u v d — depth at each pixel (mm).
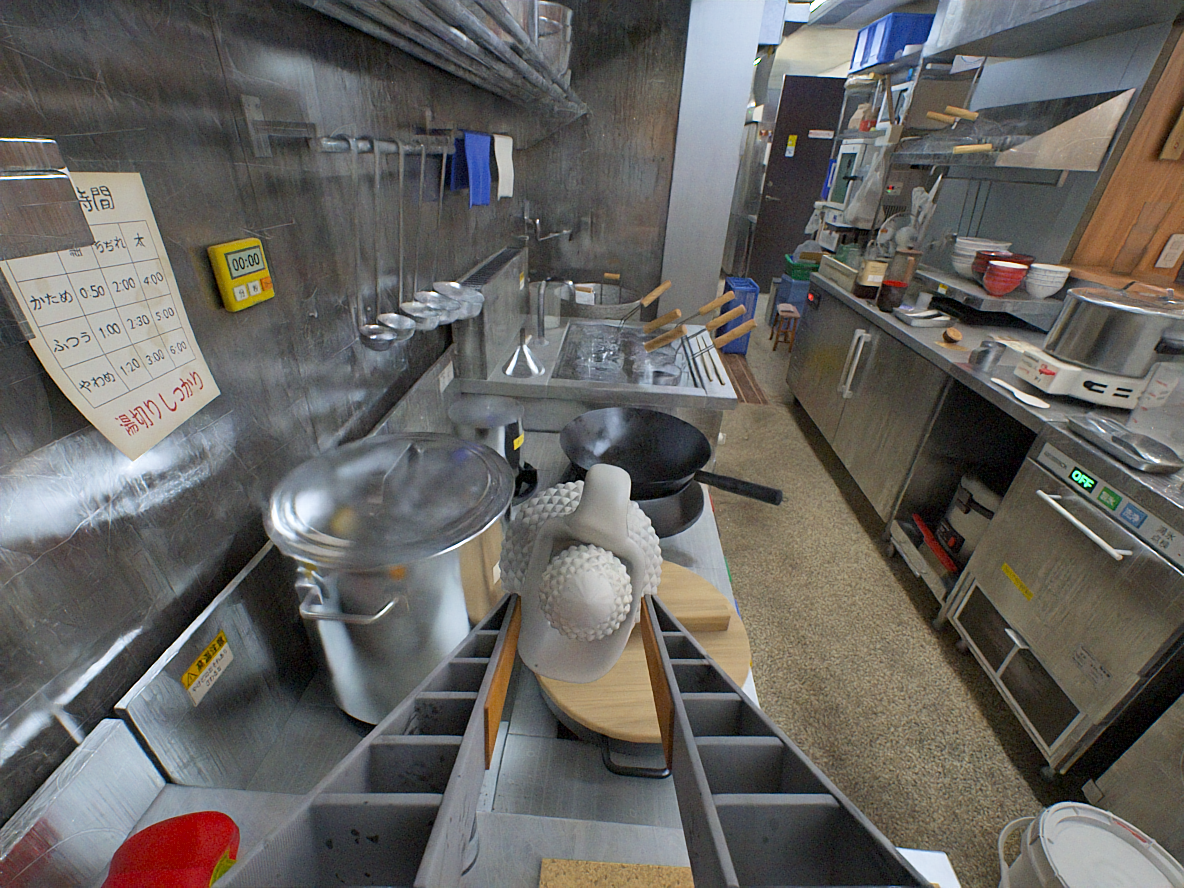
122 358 447
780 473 2559
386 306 968
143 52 454
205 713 539
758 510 2278
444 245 1263
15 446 377
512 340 1663
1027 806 1259
